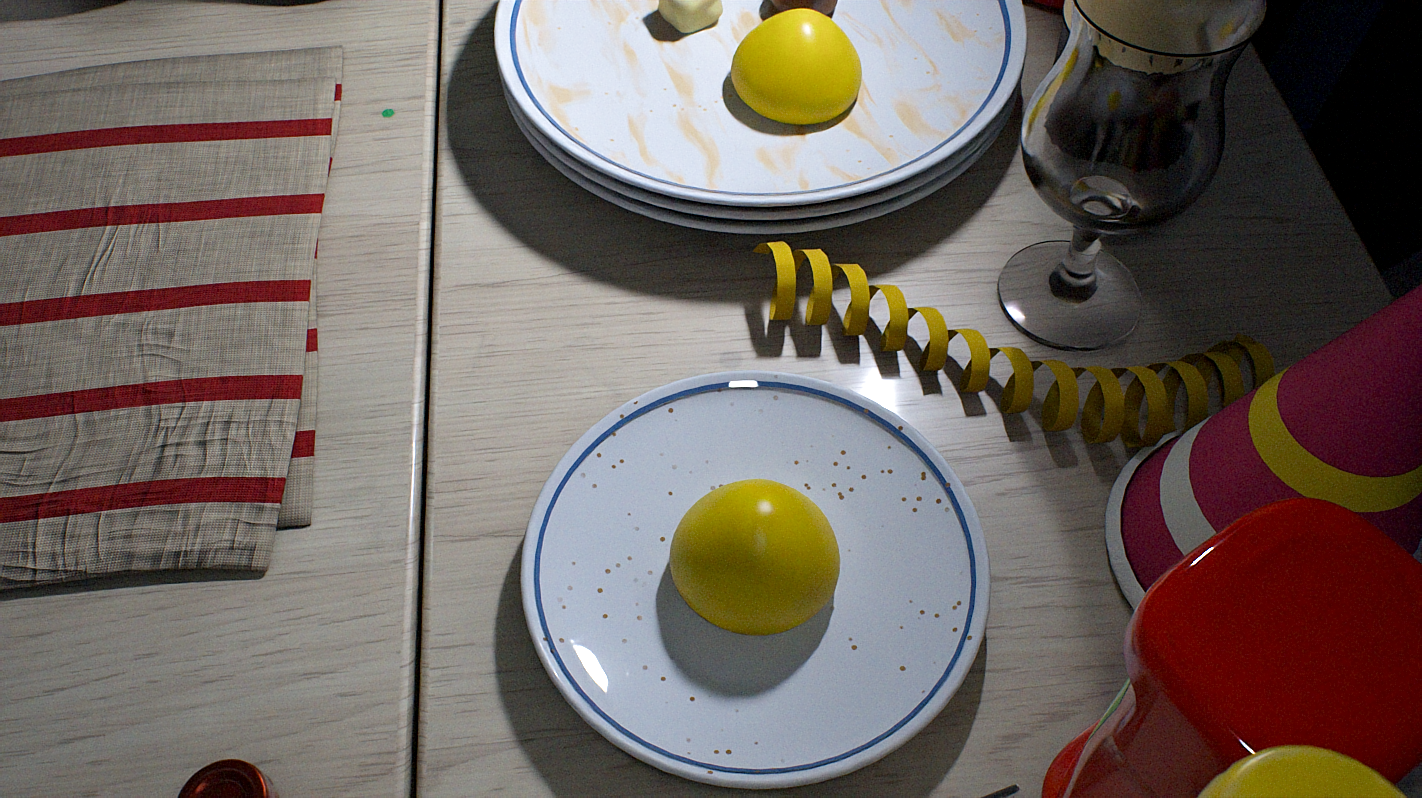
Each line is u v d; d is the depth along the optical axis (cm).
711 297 52.7
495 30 56.9
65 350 51.2
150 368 50.5
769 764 39.6
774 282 53.1
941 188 56.2
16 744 41.7
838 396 47.6
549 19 59.1
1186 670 26.4
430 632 43.9
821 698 41.3
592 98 56.1
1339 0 85.0
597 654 42.2
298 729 41.9
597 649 42.3
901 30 59.1
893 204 52.4
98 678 43.0
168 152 57.9
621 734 39.9
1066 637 43.4
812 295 52.3
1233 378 46.0
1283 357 50.4
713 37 59.1
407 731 41.9
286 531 46.3
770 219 51.2
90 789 40.8
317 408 49.6
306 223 55.0
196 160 57.6
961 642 41.6
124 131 58.7
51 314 52.3
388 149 58.2
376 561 45.5
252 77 61.1
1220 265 53.3
